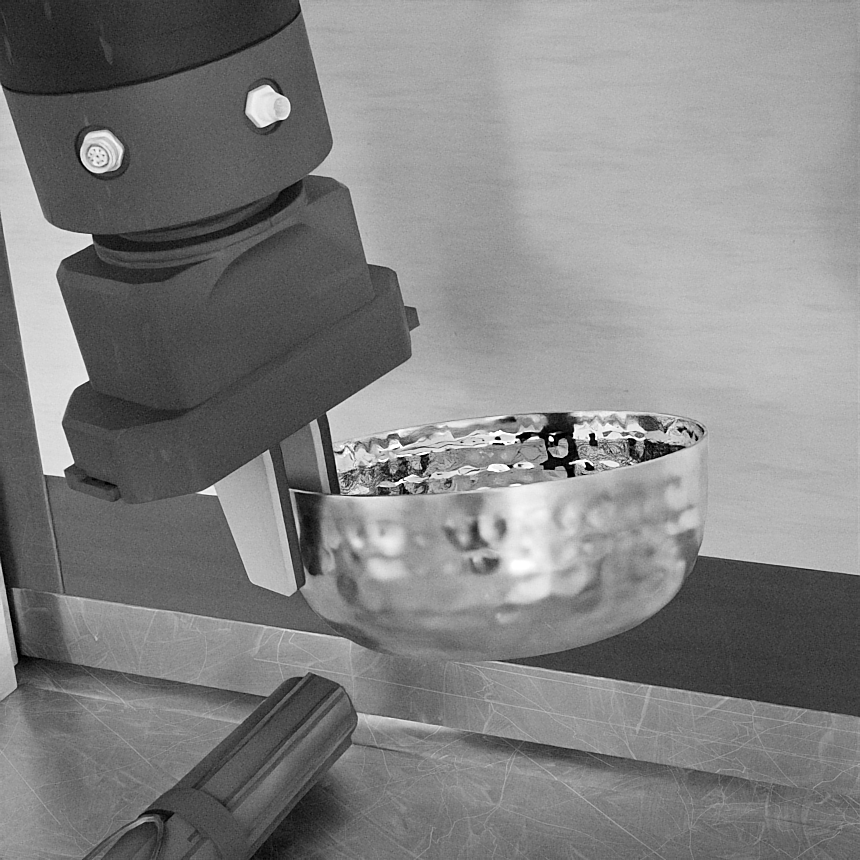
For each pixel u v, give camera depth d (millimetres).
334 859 883
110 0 480
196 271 525
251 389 545
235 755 875
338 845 893
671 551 591
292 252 550
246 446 547
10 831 923
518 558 564
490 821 903
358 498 571
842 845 865
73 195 513
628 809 904
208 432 536
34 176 526
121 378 544
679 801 910
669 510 586
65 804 942
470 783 935
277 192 540
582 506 565
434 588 569
